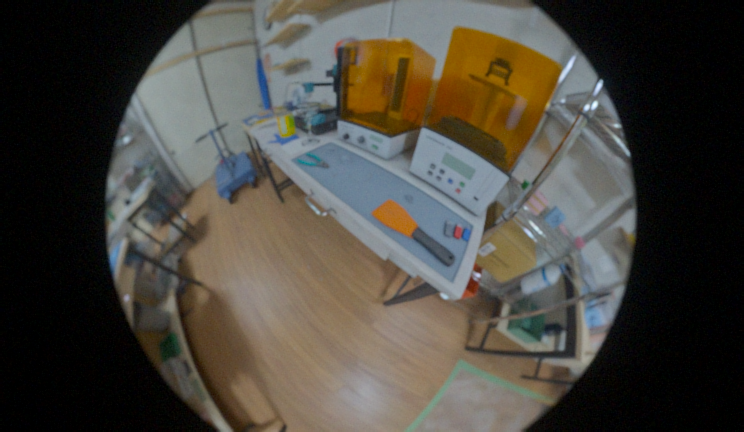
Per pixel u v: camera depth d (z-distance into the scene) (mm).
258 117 837
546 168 155
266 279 798
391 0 181
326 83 433
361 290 858
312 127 495
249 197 1232
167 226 754
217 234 911
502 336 591
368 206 314
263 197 1250
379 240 276
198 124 836
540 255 322
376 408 354
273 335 577
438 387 430
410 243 267
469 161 264
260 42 678
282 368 451
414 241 270
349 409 339
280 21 410
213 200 1145
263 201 1218
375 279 912
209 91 714
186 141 793
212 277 674
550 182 277
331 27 384
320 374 479
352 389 438
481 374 430
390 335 684
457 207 344
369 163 418
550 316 388
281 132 498
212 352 329
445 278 228
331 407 336
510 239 343
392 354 604
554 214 220
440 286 226
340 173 376
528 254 307
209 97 766
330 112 614
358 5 240
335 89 451
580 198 182
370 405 368
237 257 839
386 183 367
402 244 262
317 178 357
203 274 655
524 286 392
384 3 204
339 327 694
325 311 745
